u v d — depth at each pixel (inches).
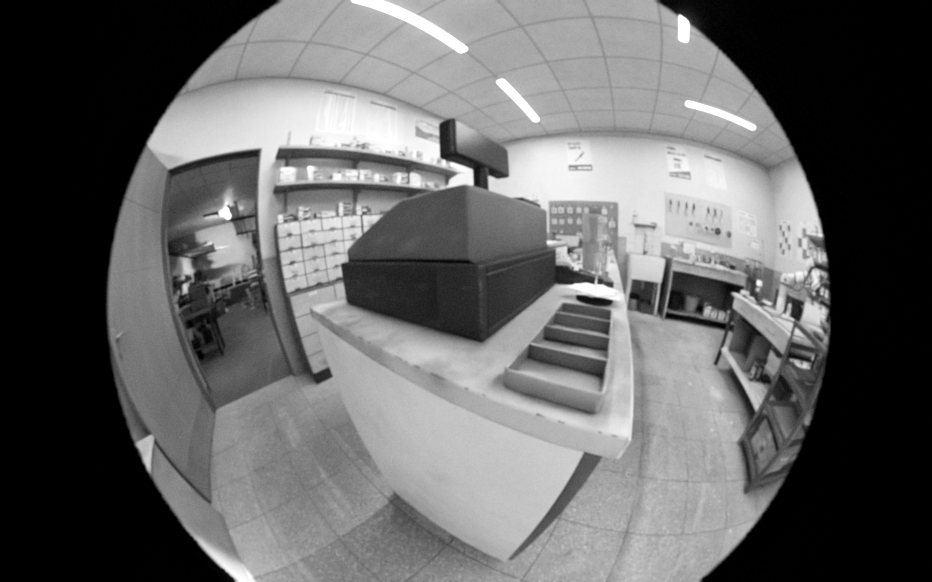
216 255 159.11
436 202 10.53
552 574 12.53
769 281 43.66
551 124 100.40
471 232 10.08
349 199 70.55
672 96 33.44
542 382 6.59
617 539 14.85
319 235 56.71
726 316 66.48
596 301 15.52
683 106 35.10
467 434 8.66
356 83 50.26
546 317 13.83
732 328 62.91
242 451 26.51
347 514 22.75
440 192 10.21
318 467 31.26
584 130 99.95
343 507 23.96
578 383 7.19
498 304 11.58
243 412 39.12
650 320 94.02
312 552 12.34
